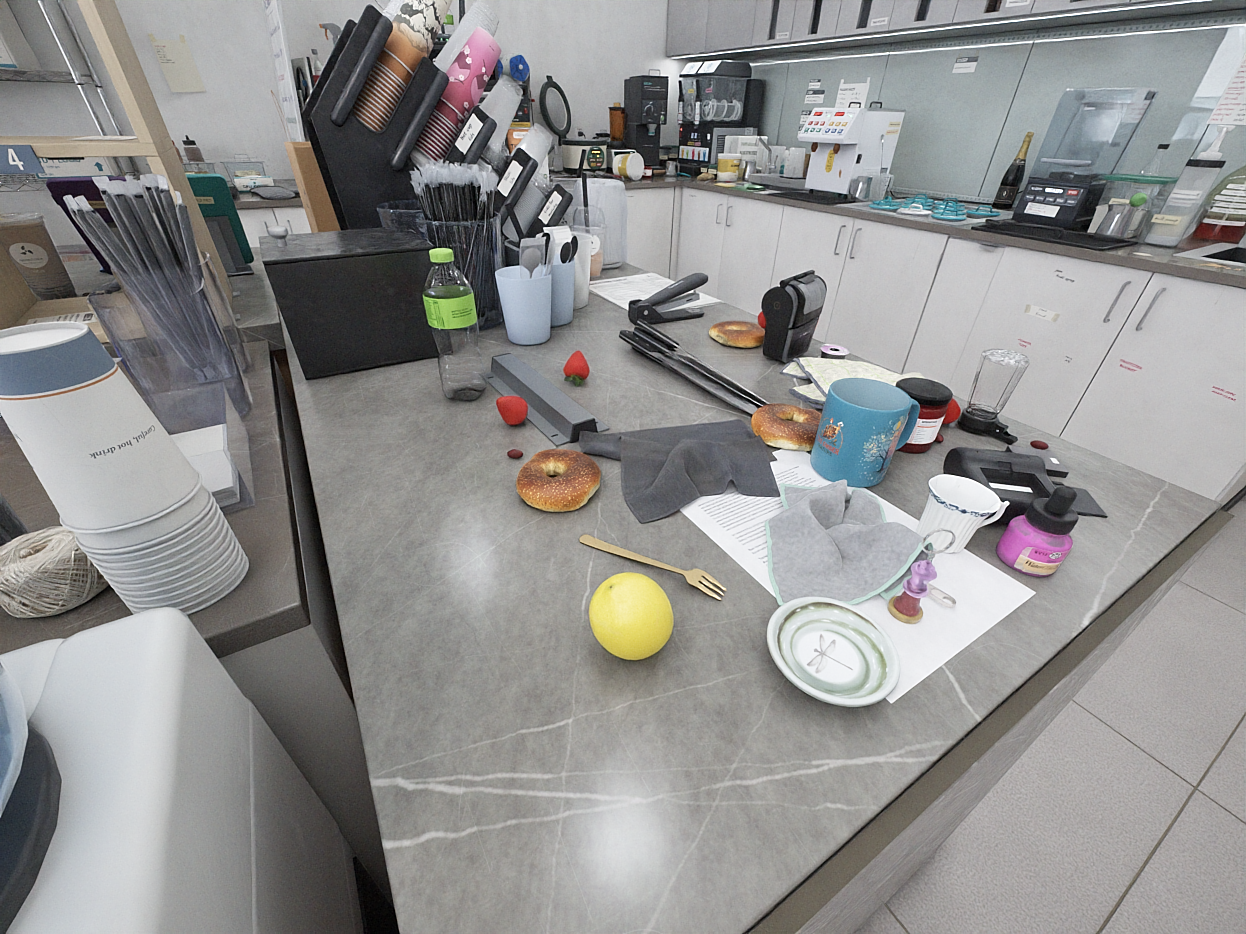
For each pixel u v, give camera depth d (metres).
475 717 0.364
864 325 2.593
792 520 0.502
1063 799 1.177
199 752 0.324
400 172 1.083
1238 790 1.200
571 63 3.555
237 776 0.367
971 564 0.499
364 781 0.626
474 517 0.544
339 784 0.605
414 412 0.730
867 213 2.394
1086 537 0.536
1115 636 0.495
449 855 0.297
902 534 0.468
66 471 0.360
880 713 0.372
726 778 0.334
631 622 0.363
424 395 0.774
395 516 0.543
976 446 0.682
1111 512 0.571
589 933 0.270
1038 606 0.458
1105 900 1.025
